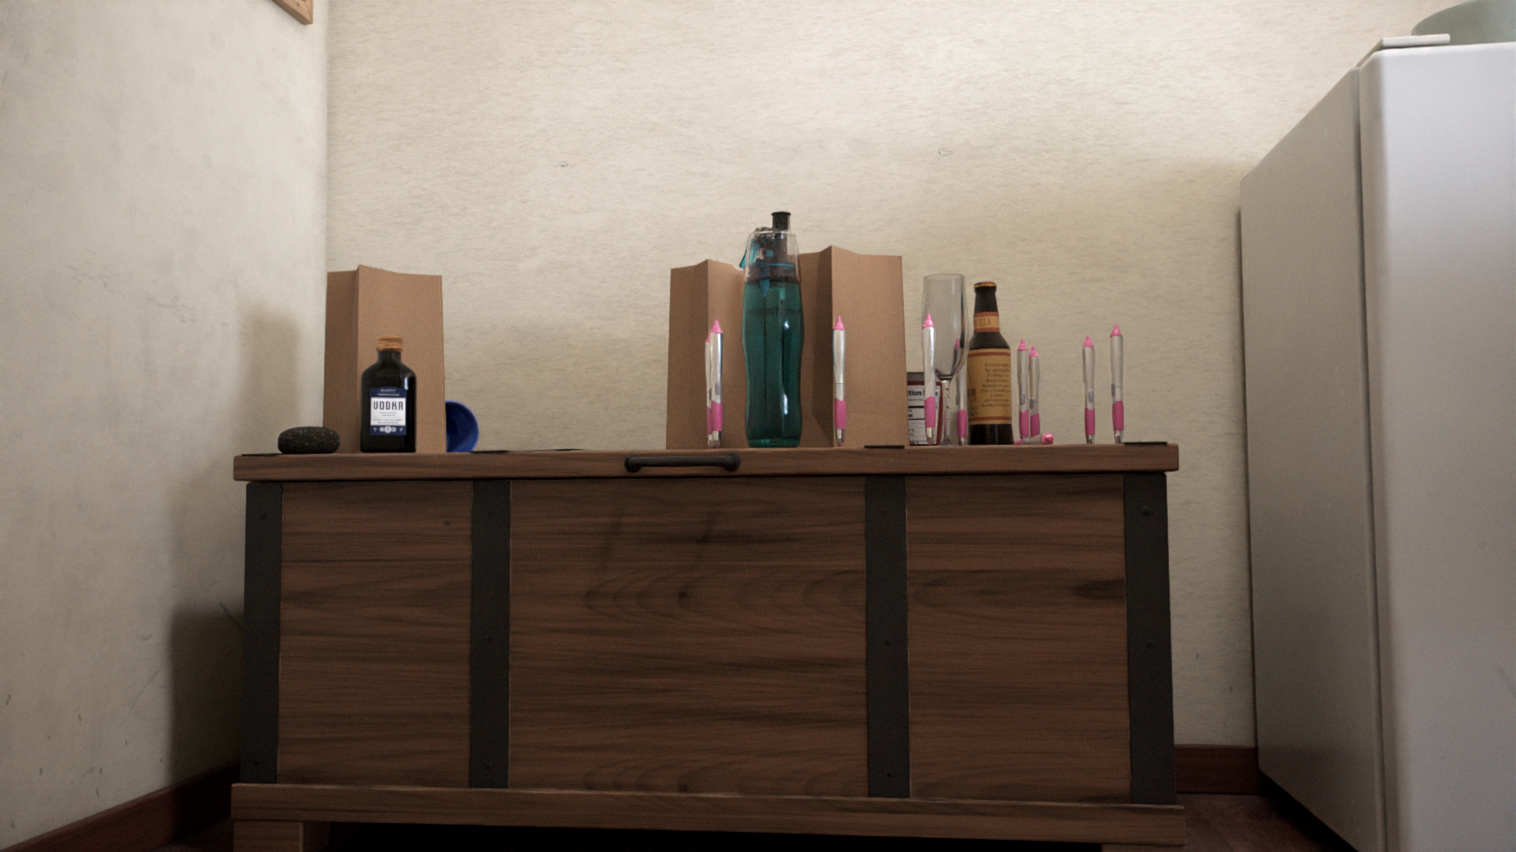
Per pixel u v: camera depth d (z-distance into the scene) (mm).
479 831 1514
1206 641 1698
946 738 1314
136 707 1440
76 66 1357
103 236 1395
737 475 1351
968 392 1646
